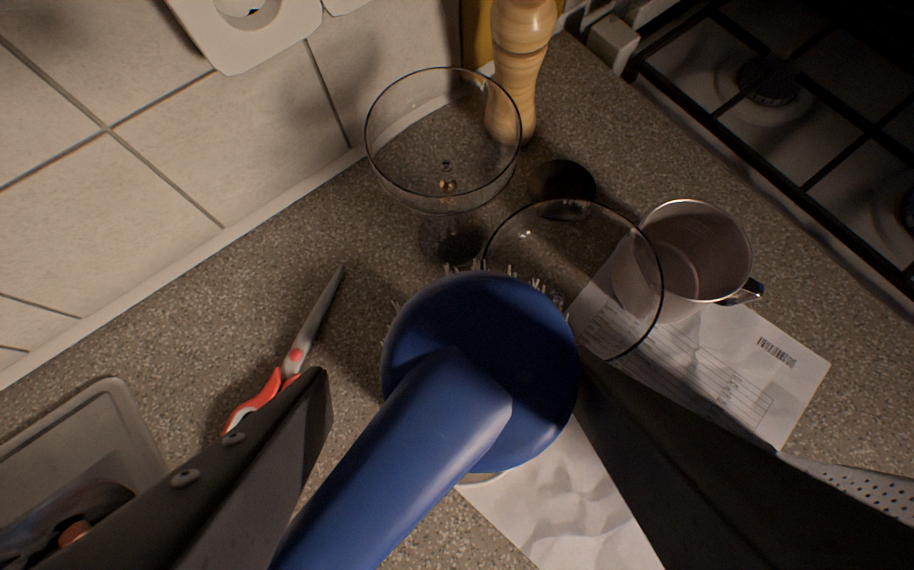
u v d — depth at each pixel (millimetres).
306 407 86
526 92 407
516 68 372
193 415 389
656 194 448
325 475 370
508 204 449
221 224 429
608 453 79
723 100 528
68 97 267
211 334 412
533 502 358
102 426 386
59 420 387
